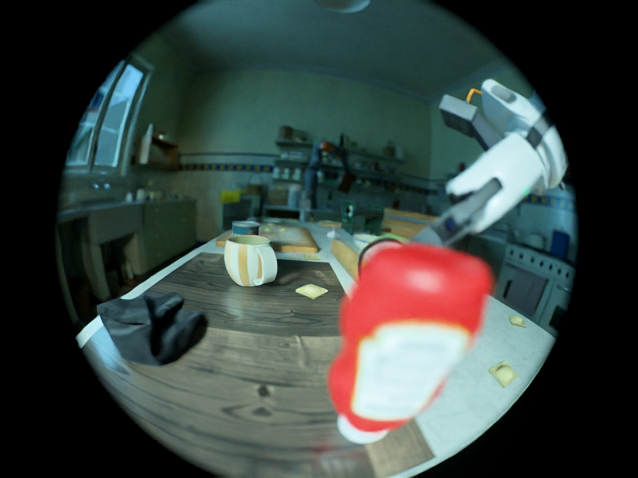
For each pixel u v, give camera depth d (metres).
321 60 2.356
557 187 0.773
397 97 2.895
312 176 2.078
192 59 1.908
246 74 2.523
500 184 0.108
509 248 1.151
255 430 0.093
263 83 2.608
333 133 2.931
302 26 1.534
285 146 2.890
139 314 0.153
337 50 2.049
